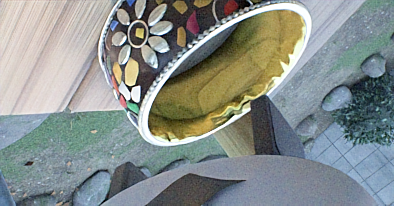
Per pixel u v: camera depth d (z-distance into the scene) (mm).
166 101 174
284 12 152
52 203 2759
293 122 4569
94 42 141
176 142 160
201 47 179
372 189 5307
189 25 117
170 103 174
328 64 3744
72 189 2921
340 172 75
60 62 139
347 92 4415
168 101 175
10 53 125
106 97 170
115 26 131
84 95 161
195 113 175
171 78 184
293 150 98
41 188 2670
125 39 127
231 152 245
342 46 3585
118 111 2449
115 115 2466
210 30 115
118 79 134
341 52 3685
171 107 173
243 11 116
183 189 70
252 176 69
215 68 184
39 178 2559
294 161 73
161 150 3228
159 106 170
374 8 3316
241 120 241
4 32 118
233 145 242
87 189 2907
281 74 167
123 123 2590
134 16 125
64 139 2371
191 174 74
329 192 67
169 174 77
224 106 177
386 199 5198
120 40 127
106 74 144
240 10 116
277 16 159
